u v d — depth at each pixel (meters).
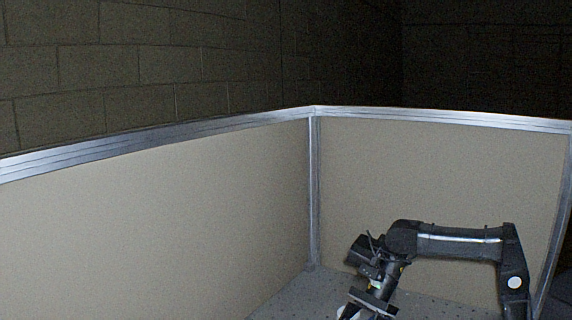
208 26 1.949
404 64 5.929
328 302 1.102
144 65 1.617
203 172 0.823
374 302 0.620
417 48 5.705
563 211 0.732
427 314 0.982
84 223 0.574
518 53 4.649
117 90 1.506
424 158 1.000
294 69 2.828
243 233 0.980
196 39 1.886
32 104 1.155
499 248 0.517
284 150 1.105
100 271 0.608
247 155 0.954
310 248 1.315
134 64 1.565
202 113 2.010
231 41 2.139
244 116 0.866
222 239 0.907
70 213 0.548
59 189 0.527
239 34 2.194
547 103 4.540
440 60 5.514
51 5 1.141
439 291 1.053
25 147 1.152
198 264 0.840
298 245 1.259
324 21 3.197
